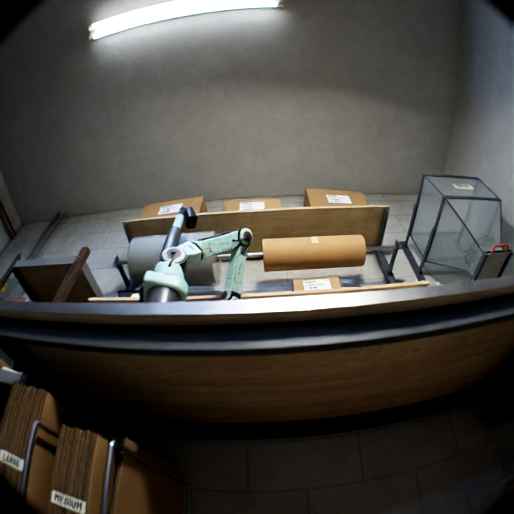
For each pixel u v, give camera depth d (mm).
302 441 985
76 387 845
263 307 572
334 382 783
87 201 2249
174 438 1000
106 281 1682
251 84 1752
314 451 949
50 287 1372
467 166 1806
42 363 750
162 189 2232
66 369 758
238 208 1635
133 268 1326
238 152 2070
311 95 1806
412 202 2188
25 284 1344
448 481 751
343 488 821
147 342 561
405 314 580
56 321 597
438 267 1634
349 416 978
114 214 2265
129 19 1333
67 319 590
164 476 623
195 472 894
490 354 791
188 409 900
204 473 893
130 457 485
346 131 1972
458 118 1784
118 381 781
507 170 1369
